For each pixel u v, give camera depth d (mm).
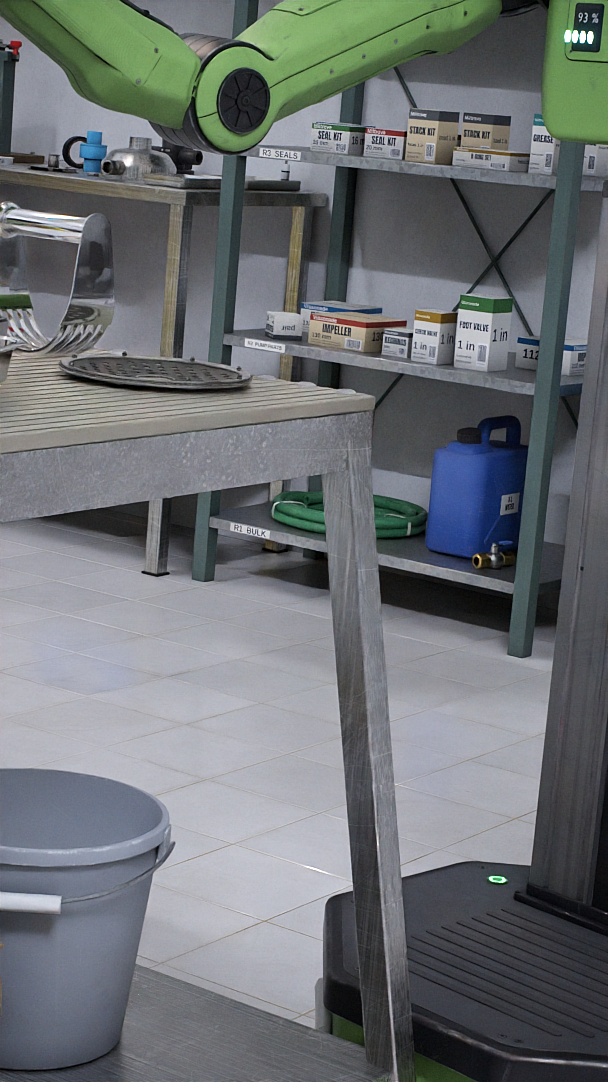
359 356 4521
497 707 4017
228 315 4710
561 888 2280
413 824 3336
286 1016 2613
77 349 1989
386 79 4925
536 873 2301
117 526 5325
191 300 5300
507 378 4346
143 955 2757
